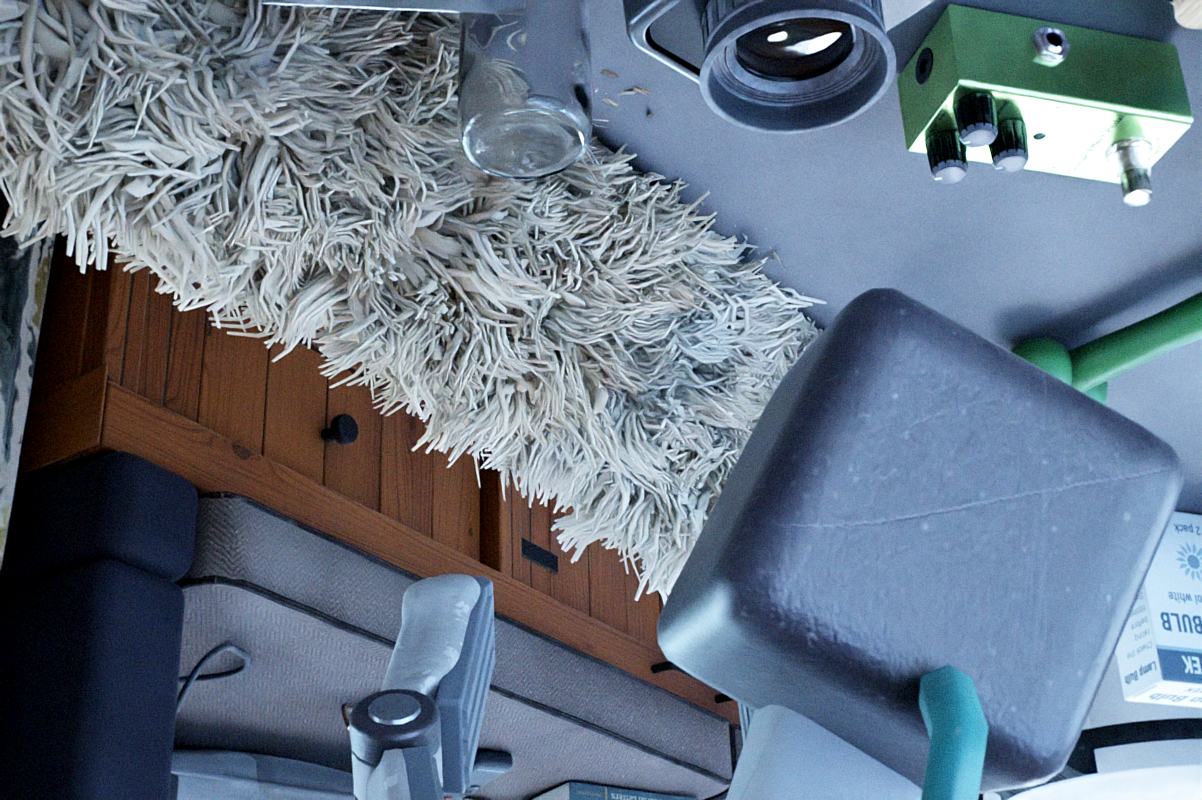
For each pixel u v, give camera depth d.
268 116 0.556
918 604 0.101
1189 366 0.851
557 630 2.056
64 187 0.541
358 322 0.646
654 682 2.211
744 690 0.115
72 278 1.650
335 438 1.829
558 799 2.126
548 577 2.139
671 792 2.195
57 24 0.512
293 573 1.627
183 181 0.563
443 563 1.903
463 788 0.237
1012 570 0.102
